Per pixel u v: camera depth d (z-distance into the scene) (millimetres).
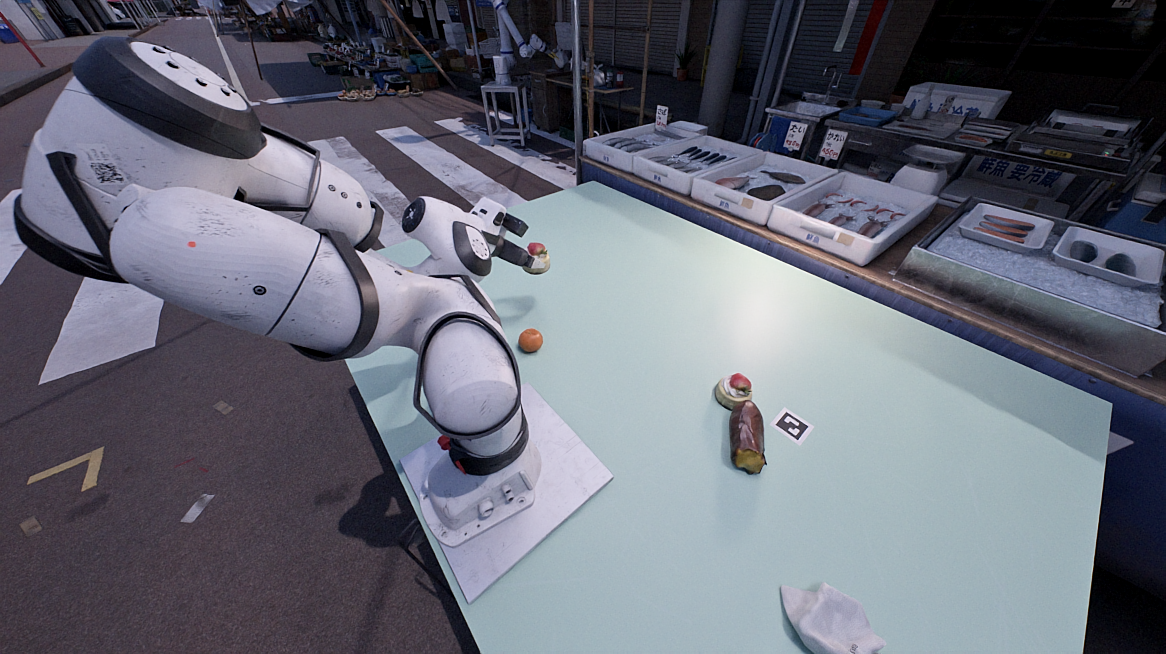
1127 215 1901
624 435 771
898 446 750
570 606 554
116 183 286
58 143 272
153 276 272
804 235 1360
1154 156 2185
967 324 1065
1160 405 851
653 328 1022
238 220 296
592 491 672
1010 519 644
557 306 1097
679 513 654
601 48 8766
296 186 427
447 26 9618
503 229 818
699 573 585
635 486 691
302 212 441
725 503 667
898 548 611
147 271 269
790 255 1395
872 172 2961
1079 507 659
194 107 286
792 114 2901
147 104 271
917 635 527
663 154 1974
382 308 364
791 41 2985
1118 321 875
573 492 671
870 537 624
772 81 3797
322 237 349
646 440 763
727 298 1123
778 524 640
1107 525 1002
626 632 531
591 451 732
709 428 783
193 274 278
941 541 619
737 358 936
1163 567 954
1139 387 873
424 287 425
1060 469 712
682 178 1681
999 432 773
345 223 479
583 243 1381
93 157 276
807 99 3278
